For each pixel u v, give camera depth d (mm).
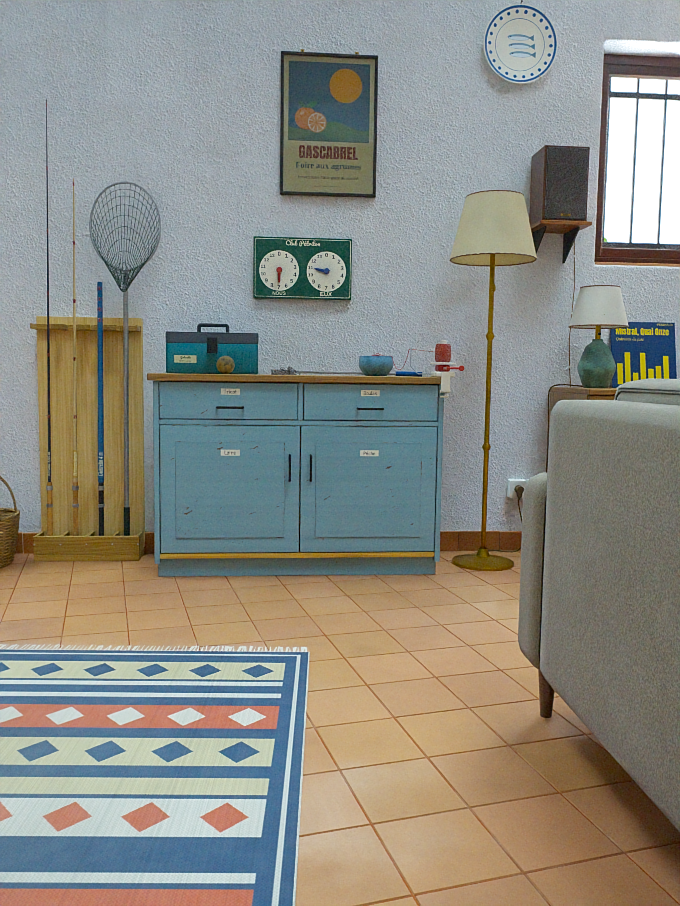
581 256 3526
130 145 3315
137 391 3379
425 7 3360
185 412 2999
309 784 1540
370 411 3059
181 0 3274
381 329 3483
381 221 3435
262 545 3076
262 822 1403
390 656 2245
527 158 3462
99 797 1477
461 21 3379
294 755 1650
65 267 3342
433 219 3454
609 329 3571
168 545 3045
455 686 2035
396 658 2230
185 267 3384
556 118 3455
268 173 3374
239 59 3317
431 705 1916
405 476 3093
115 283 3366
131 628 2458
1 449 3396
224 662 2173
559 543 1610
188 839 1349
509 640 2394
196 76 3309
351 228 3427
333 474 3068
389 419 3069
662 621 1184
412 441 3086
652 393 1504
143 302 3384
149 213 3349
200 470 3022
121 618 2556
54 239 3327
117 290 3370
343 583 3020
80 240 3336
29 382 3377
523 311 3529
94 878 1242
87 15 3249
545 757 1663
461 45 3389
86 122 3291
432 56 3383
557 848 1342
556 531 1629
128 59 3280
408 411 3072
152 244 3289
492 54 3384
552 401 3523
